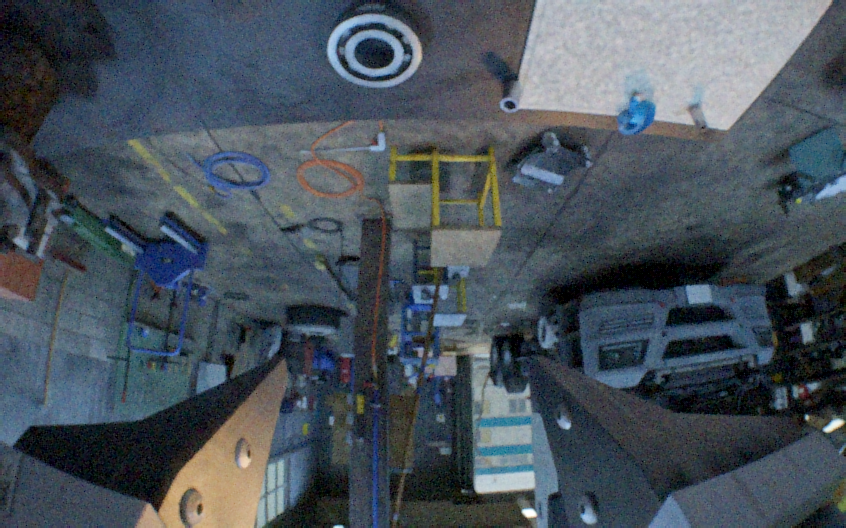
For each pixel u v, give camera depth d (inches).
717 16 12.97
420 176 87.23
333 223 109.86
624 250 132.37
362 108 20.47
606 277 163.76
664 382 126.86
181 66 16.11
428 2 14.23
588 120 21.20
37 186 12.42
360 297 97.62
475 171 85.39
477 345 369.12
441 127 70.97
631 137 71.74
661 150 75.12
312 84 18.49
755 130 64.80
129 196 89.33
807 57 43.37
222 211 100.70
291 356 291.86
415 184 72.44
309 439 368.60
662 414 2.37
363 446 83.08
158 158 74.59
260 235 117.08
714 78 16.61
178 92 17.79
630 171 83.65
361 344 92.87
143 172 79.16
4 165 9.60
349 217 106.40
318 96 19.37
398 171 85.16
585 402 2.72
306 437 360.19
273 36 15.34
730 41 14.10
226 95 18.57
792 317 291.98
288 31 15.18
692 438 1.98
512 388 242.17
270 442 3.10
